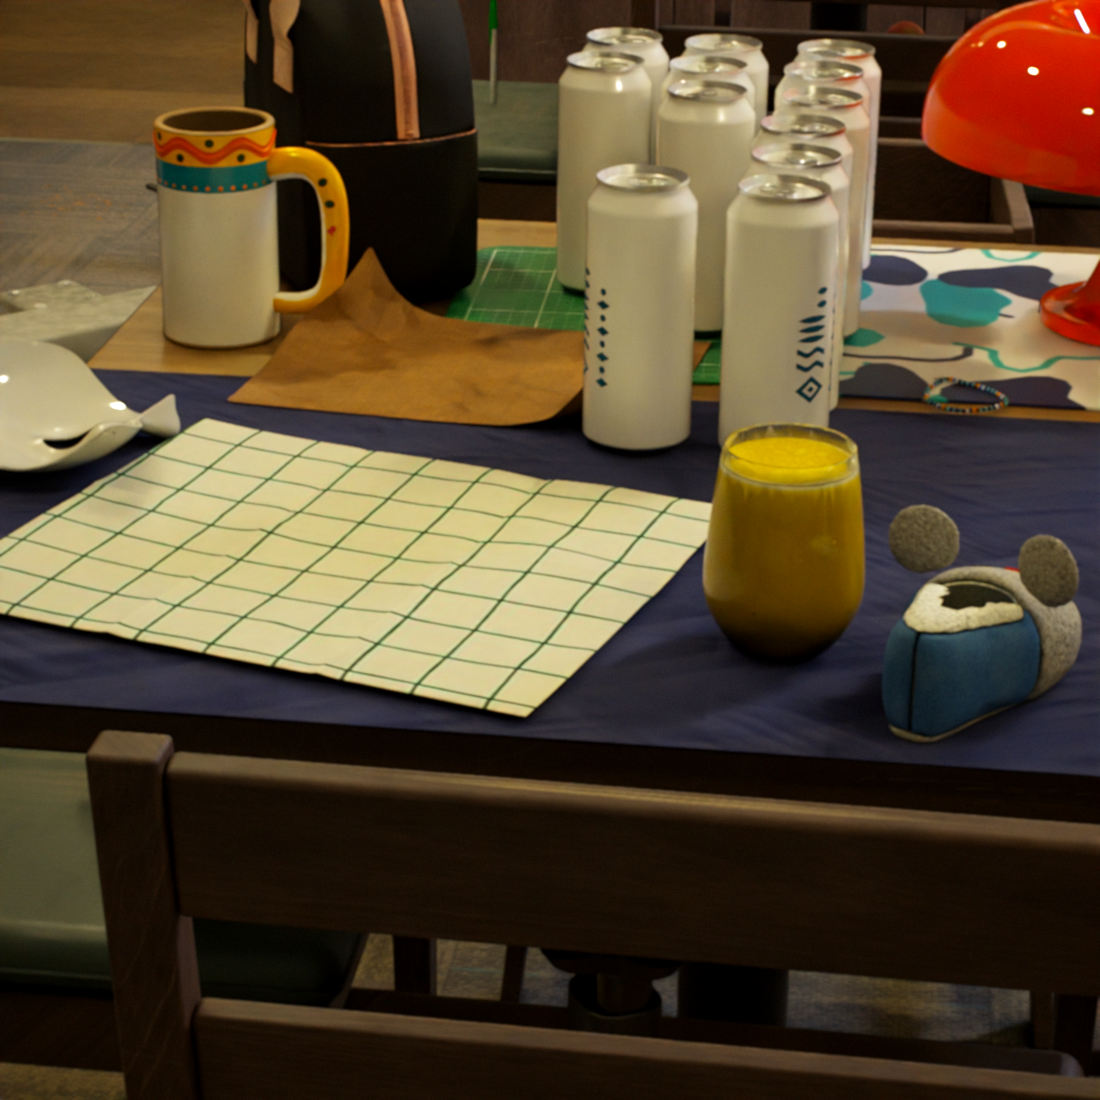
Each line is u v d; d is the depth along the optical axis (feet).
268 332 5.877
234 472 5.099
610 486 5.016
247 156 5.689
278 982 5.265
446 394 5.548
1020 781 4.016
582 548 4.735
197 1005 3.471
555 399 5.527
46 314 12.011
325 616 4.468
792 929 3.211
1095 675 4.311
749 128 5.770
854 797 4.063
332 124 5.891
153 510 4.909
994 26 5.801
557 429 5.369
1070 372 5.731
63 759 6.001
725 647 4.396
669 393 5.174
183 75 19.639
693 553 4.771
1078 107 5.462
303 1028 3.429
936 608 4.068
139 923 3.349
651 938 3.251
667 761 4.081
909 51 9.365
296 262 6.115
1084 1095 3.301
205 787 3.233
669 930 3.240
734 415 5.148
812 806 3.155
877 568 4.716
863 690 4.248
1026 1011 7.910
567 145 6.078
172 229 5.757
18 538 4.737
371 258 5.885
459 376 5.652
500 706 4.139
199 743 4.176
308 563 4.700
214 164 5.667
